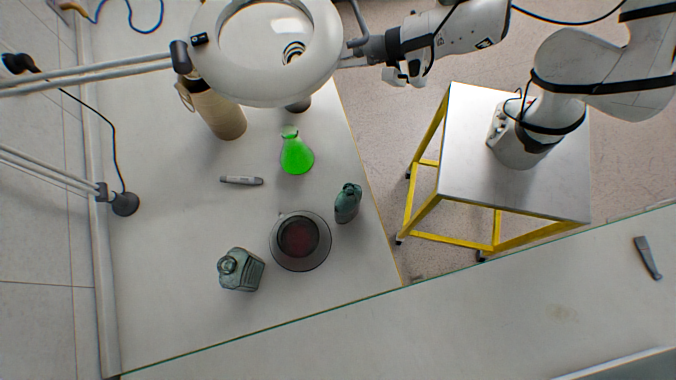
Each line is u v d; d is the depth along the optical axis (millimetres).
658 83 618
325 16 449
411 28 615
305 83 424
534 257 776
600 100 669
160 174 822
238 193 811
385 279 756
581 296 752
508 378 700
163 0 984
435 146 1852
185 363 698
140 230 780
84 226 725
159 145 845
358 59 732
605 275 766
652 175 1821
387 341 717
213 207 799
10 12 682
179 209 797
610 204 1767
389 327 726
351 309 735
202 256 765
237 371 695
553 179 976
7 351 490
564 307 744
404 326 727
